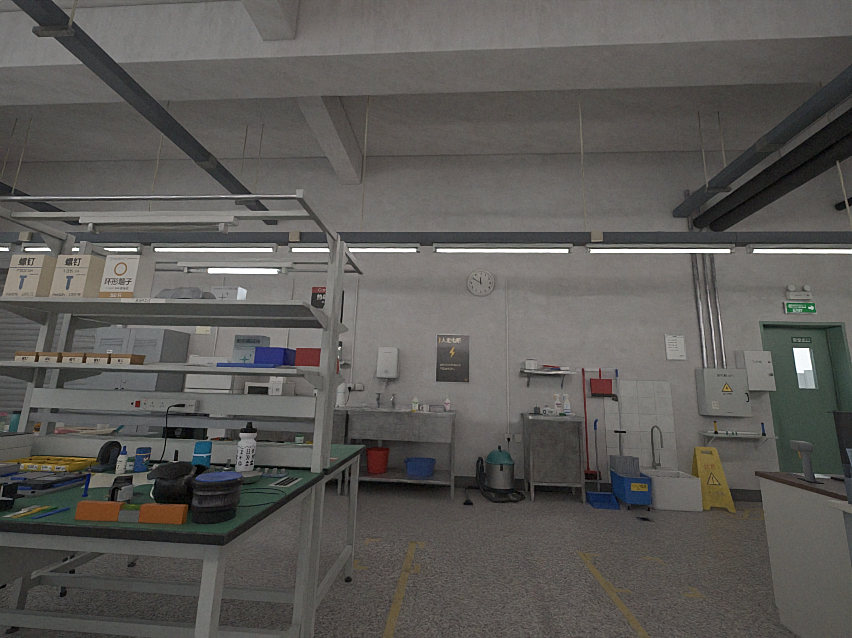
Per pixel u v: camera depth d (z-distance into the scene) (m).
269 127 4.922
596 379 4.584
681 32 2.926
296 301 1.551
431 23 3.105
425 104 4.443
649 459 4.442
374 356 4.910
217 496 1.031
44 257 1.693
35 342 5.232
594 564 2.598
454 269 5.059
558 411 4.236
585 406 4.554
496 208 5.183
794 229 4.843
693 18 2.942
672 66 3.133
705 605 2.129
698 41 2.907
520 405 4.666
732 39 2.886
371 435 4.107
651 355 4.670
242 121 4.825
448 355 4.842
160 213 1.664
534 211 5.136
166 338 4.714
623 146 5.090
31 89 3.592
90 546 1.014
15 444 1.648
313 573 1.682
